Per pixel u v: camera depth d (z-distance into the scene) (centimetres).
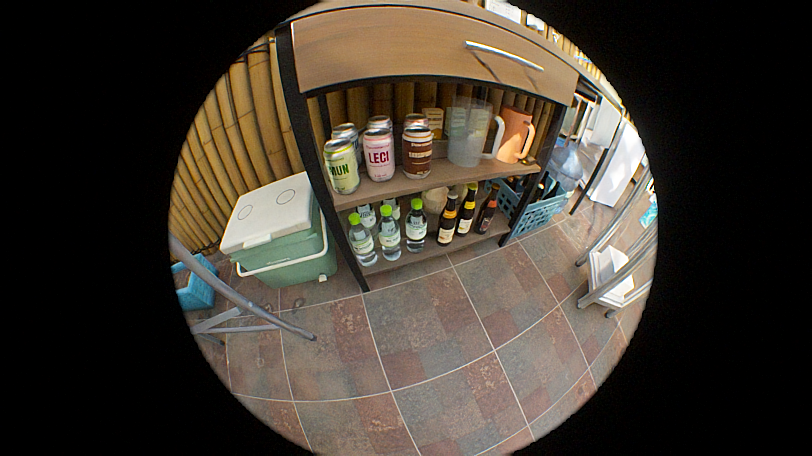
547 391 40.4
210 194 55.2
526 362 51.1
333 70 17.1
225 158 48.7
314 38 12.3
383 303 69.7
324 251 59.0
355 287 73.6
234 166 54.5
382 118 42.3
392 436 35.2
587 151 121.8
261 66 32.3
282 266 55.2
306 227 51.0
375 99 62.6
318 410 38.8
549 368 47.1
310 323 61.9
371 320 65.0
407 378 51.1
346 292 72.0
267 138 54.7
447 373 52.0
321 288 72.3
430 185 42.8
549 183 88.1
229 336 48.9
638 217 109.2
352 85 23.7
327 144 33.3
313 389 44.4
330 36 13.0
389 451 30.4
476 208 83.8
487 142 60.2
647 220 90.2
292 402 38.4
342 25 12.2
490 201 61.6
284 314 62.7
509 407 39.8
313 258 58.0
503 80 24.2
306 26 10.4
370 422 38.6
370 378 50.4
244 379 38.0
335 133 38.0
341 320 64.2
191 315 46.6
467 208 61.9
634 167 74.0
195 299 44.4
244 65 28.3
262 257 52.4
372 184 42.3
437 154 51.9
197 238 63.4
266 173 65.3
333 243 83.7
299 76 15.7
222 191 59.4
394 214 63.3
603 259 57.8
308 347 55.3
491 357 54.6
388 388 48.3
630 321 46.9
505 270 78.6
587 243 87.2
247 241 44.5
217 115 34.8
